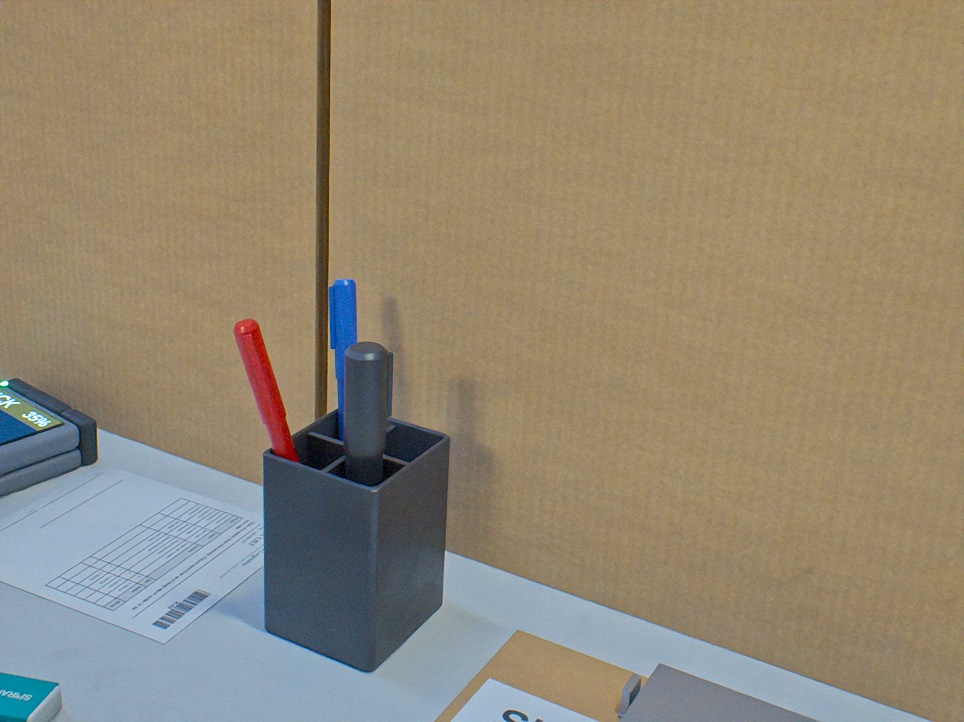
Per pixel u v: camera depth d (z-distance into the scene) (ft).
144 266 2.131
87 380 2.277
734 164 1.578
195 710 1.562
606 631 1.790
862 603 1.649
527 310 1.782
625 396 1.741
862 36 1.462
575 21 1.632
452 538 1.958
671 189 1.628
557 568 1.875
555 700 1.617
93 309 2.220
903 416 1.557
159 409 2.204
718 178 1.593
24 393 2.237
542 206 1.727
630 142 1.639
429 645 1.728
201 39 1.942
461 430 1.895
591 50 1.632
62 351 2.289
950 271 1.483
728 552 1.726
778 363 1.619
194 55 1.957
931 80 1.438
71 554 1.882
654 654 1.745
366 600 1.622
